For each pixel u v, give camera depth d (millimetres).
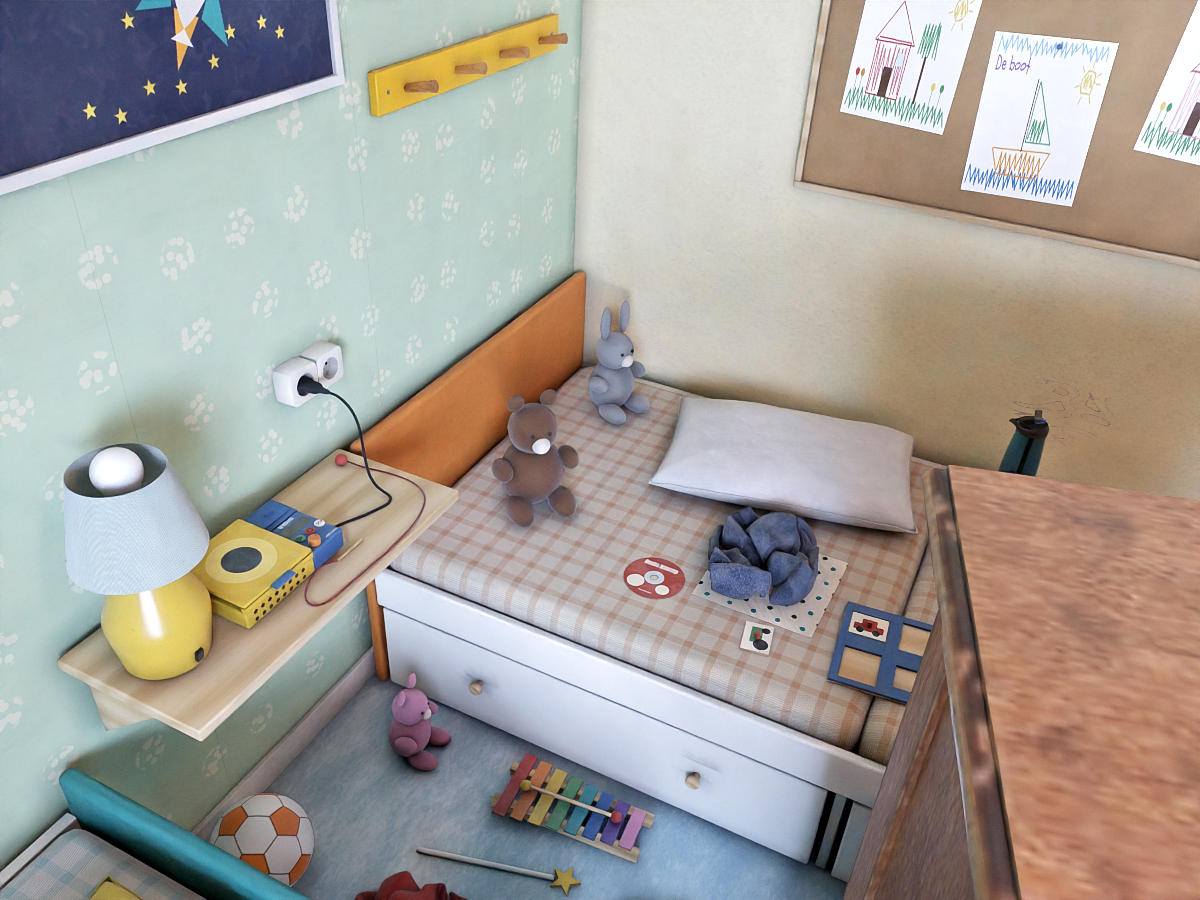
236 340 1497
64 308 1213
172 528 1201
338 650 2022
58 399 1243
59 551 1313
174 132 1265
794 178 2119
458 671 2001
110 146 1187
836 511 2007
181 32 1240
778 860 1838
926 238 2077
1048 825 542
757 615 1827
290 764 1960
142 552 1179
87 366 1268
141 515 1165
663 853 1838
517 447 1964
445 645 1976
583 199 2397
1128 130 1804
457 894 1751
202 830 1761
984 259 2045
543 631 1837
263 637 1394
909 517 1985
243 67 1346
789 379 2392
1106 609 690
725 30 2047
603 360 2290
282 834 1660
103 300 1261
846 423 2201
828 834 1774
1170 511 790
